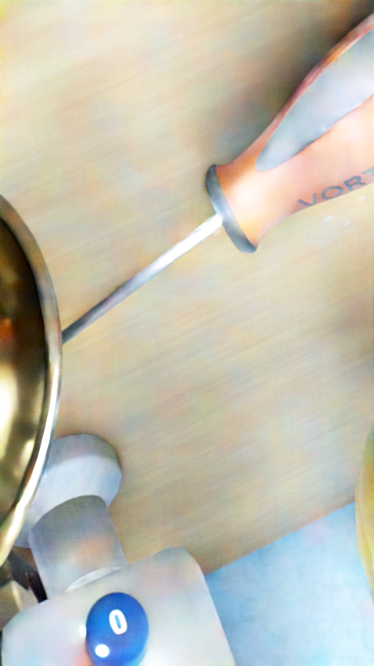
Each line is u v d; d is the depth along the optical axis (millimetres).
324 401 545
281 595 612
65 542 489
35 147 400
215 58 404
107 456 499
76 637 475
